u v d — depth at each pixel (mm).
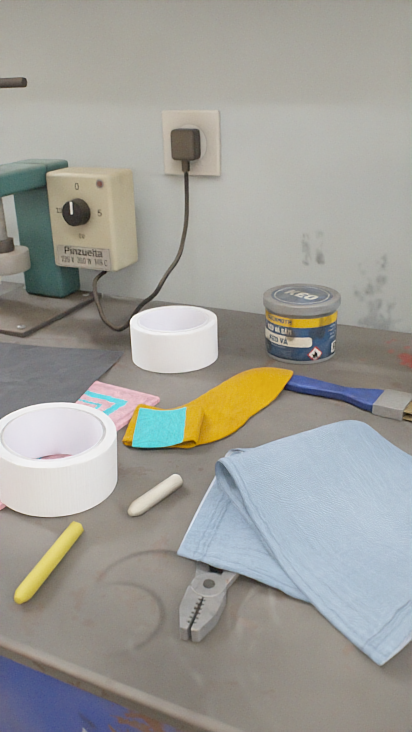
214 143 910
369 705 372
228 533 491
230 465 521
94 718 427
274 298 795
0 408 704
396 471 550
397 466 556
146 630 428
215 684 389
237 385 740
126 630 429
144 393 728
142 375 781
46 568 470
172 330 856
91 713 426
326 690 382
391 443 628
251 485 511
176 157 915
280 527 490
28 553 500
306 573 461
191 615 425
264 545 479
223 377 770
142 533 518
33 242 1001
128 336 893
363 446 559
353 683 386
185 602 435
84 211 915
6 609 448
